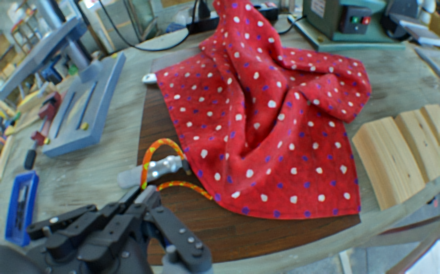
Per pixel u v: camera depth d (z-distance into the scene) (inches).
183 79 14.32
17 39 70.42
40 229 2.76
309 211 7.98
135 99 14.92
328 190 8.28
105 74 16.48
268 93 9.92
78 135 12.35
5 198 12.24
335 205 7.80
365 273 25.40
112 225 3.16
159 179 10.52
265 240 7.83
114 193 10.51
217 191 9.35
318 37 13.77
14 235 9.31
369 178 8.08
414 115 7.53
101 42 92.15
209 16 18.16
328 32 13.29
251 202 8.81
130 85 16.28
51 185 11.82
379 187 7.16
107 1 69.74
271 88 9.91
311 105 10.91
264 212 8.43
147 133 12.56
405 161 6.44
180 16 64.70
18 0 46.65
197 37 18.85
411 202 6.55
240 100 10.33
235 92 10.93
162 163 9.96
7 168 15.12
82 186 11.21
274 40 12.26
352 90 11.31
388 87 11.03
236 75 13.32
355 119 10.22
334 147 9.41
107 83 15.35
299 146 9.90
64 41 11.93
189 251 2.78
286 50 14.73
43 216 10.27
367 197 7.65
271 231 8.01
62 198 10.93
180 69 15.03
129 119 13.74
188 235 3.25
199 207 9.28
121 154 12.05
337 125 10.11
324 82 10.48
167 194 9.94
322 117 10.59
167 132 12.27
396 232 11.24
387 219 6.66
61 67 85.63
